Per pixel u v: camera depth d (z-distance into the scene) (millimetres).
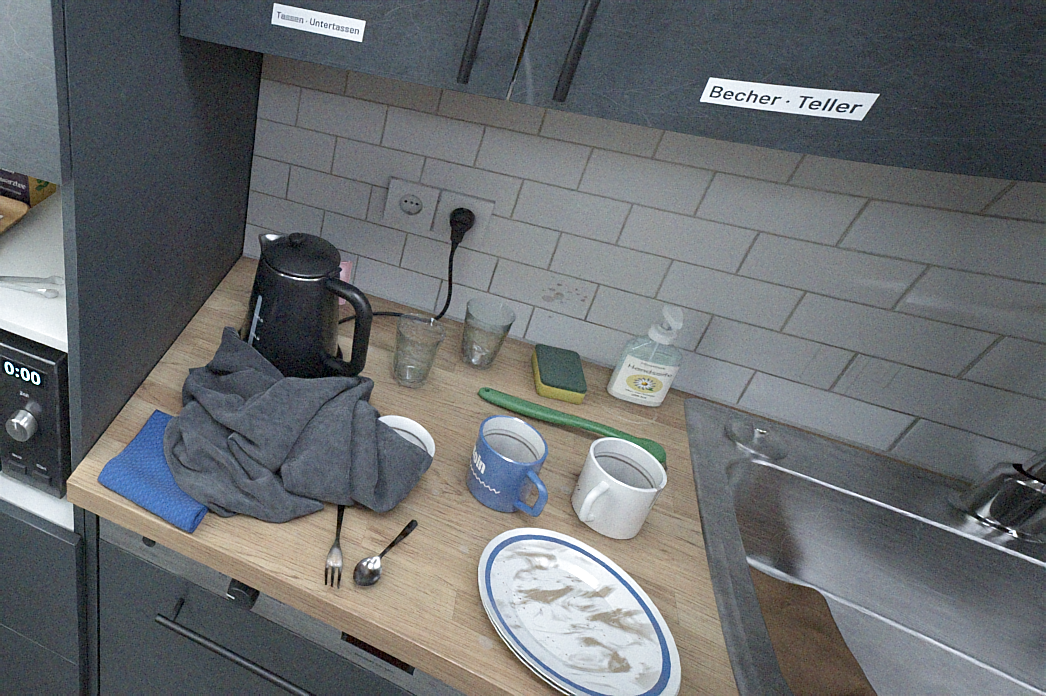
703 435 1179
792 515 1162
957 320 1082
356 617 902
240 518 997
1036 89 689
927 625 1160
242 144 1332
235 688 1150
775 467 1144
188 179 1142
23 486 1212
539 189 1207
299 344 1139
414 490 1052
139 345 1142
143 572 1120
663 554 1003
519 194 1224
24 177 1247
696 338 1216
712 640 922
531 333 1328
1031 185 998
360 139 1293
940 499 1135
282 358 1153
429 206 1285
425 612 909
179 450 1050
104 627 1234
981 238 1033
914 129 720
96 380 1034
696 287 1180
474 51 787
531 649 861
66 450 1140
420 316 1378
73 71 776
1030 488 1074
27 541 1181
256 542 969
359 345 1105
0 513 1178
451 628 896
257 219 1460
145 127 960
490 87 838
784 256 1114
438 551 977
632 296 1226
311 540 977
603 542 1009
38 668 1350
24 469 1173
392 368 1256
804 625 1116
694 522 1049
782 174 1068
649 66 768
